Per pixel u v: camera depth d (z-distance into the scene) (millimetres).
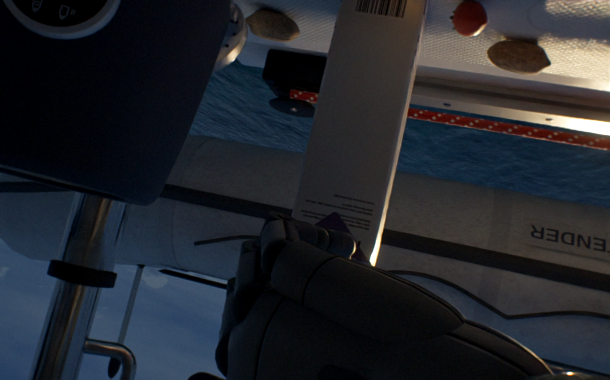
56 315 599
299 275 188
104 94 270
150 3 277
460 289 1385
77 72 264
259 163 1611
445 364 161
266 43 584
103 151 275
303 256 191
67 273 594
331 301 181
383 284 179
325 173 379
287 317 188
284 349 185
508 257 1368
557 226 1392
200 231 1584
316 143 384
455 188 1522
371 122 380
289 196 1535
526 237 1385
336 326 181
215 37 322
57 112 263
